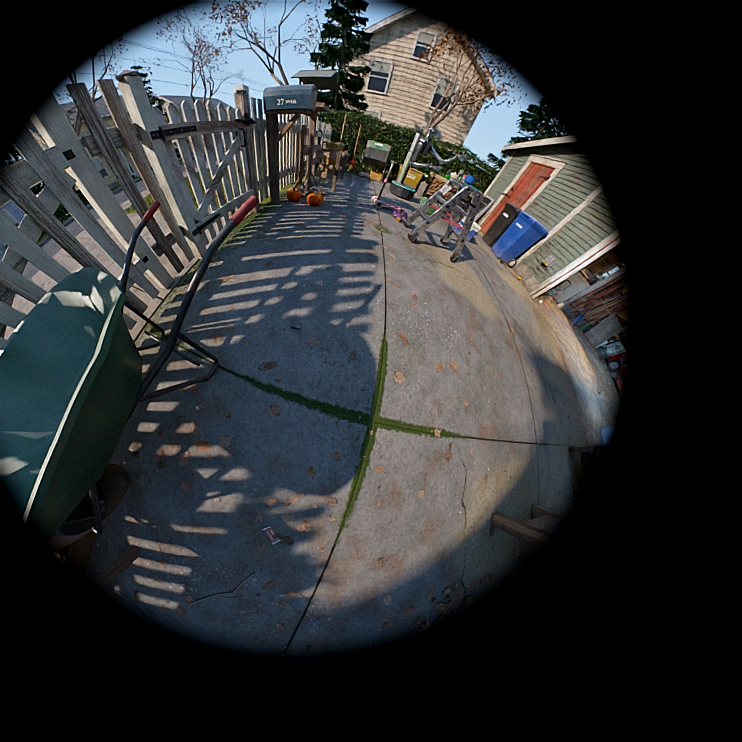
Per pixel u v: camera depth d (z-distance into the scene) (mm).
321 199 1588
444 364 745
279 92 622
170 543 271
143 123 283
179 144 492
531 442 409
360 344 800
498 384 657
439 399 645
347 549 318
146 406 573
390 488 451
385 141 2567
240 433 572
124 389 256
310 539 350
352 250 1209
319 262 1102
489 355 772
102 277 253
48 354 225
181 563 229
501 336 864
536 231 1005
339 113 2292
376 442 562
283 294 941
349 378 712
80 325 321
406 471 483
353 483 476
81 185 259
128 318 663
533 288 1247
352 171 3383
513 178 1320
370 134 2554
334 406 648
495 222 1724
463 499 359
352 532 360
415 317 905
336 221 1471
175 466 462
